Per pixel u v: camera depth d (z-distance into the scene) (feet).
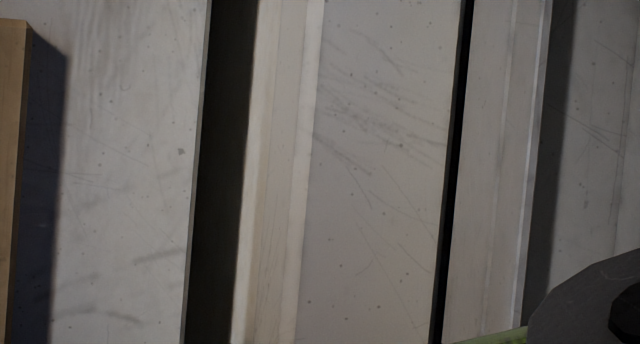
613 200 1.095
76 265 1.186
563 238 1.081
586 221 1.087
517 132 1.031
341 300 1.095
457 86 1.123
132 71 1.185
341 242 1.089
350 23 1.071
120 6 1.174
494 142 1.062
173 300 1.222
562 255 1.083
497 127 1.059
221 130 1.378
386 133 1.093
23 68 1.104
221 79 1.387
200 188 1.434
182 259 1.221
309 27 1.067
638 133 1.076
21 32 1.100
